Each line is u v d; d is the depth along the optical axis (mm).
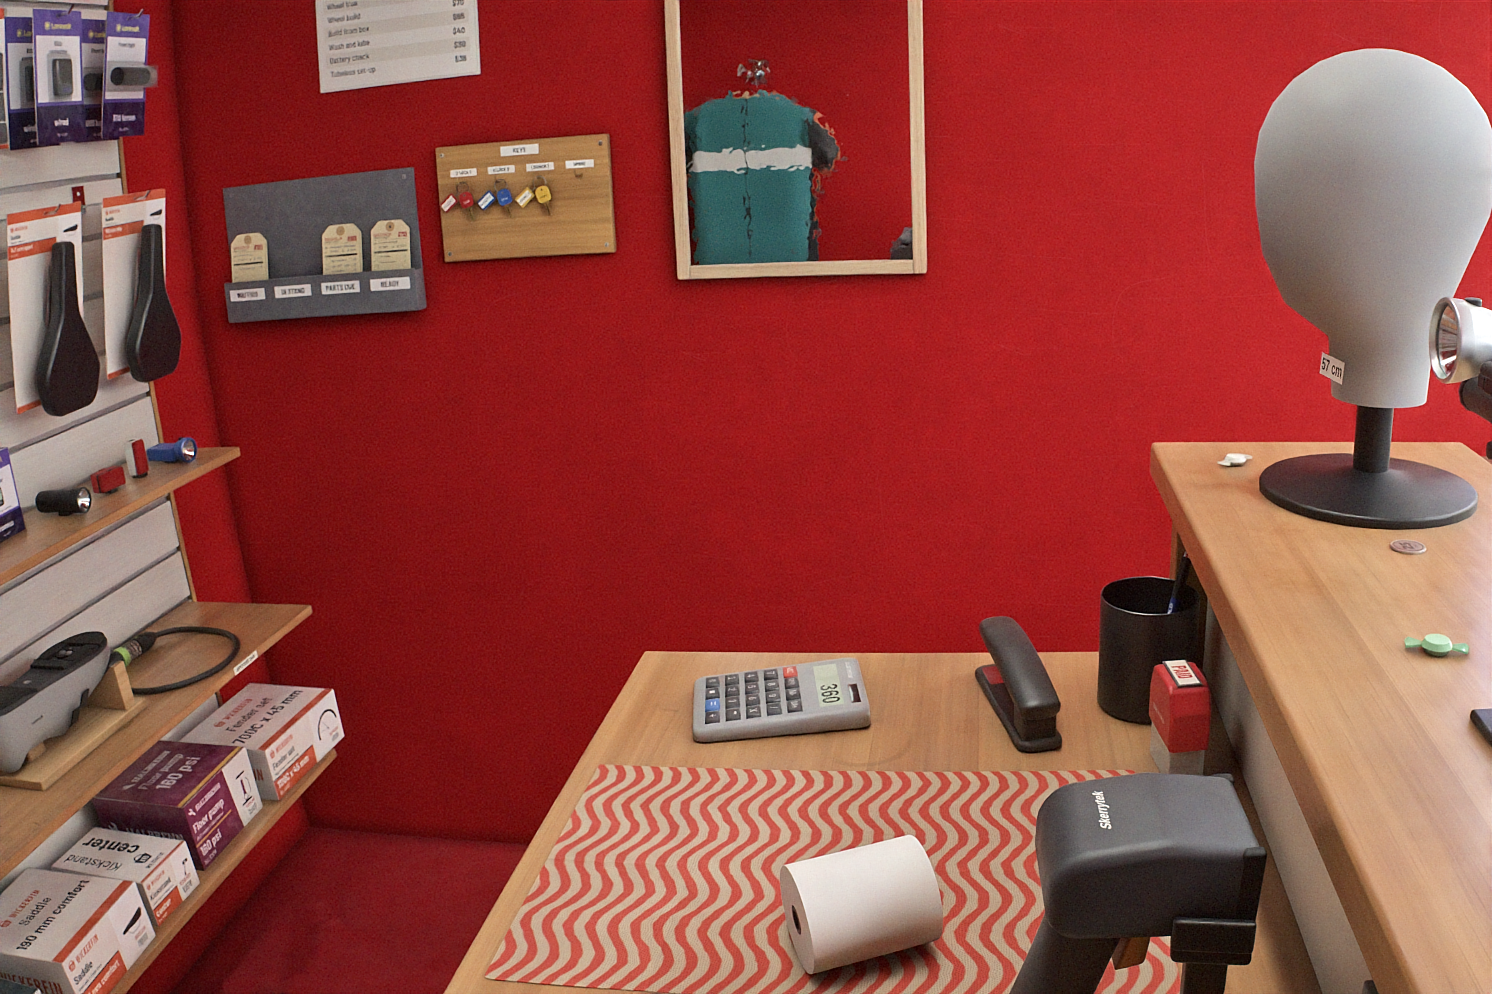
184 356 1922
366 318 1969
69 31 1372
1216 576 725
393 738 2240
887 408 2010
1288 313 1946
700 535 2088
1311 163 743
